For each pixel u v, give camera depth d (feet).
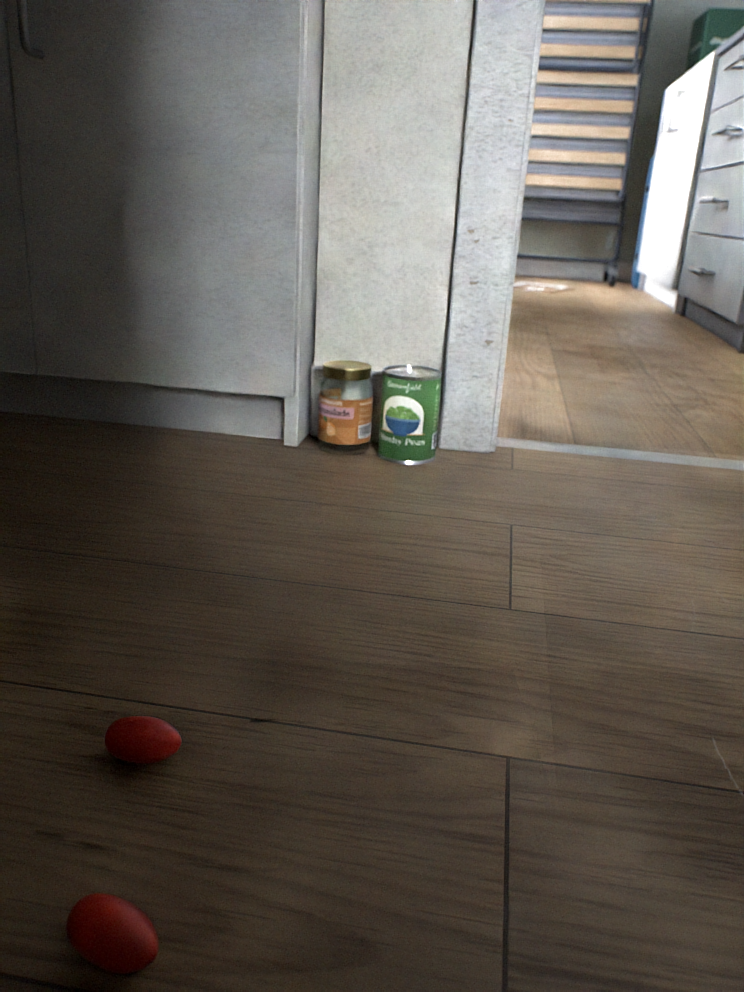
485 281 3.259
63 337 3.391
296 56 2.890
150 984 1.080
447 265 3.309
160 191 3.126
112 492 2.807
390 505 2.837
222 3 2.873
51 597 2.073
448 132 3.145
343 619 2.048
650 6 10.792
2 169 3.200
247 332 3.253
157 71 2.984
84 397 3.628
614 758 1.584
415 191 3.236
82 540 2.415
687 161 8.917
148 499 2.763
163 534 2.490
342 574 2.294
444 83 3.091
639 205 12.645
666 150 10.291
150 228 3.180
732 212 6.987
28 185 3.203
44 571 2.209
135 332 3.331
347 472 3.155
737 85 7.283
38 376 3.631
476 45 2.991
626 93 11.238
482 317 3.308
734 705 1.780
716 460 3.554
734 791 1.511
